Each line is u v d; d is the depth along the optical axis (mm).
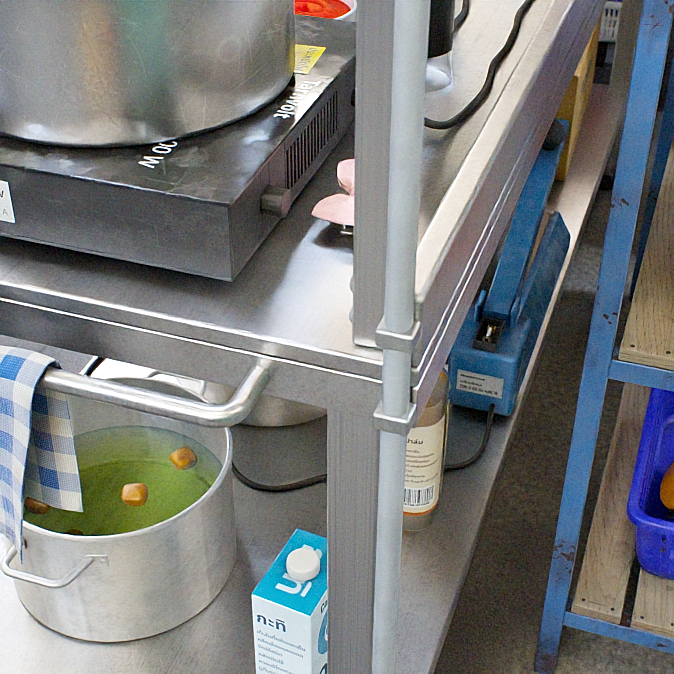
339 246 774
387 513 716
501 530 1665
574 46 1068
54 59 703
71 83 711
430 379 705
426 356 680
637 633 1366
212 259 718
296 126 774
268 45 766
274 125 771
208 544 1217
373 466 763
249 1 732
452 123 907
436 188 838
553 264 1747
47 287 733
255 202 734
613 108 2287
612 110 2279
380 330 636
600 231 2334
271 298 724
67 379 697
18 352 707
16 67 712
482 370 1483
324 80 830
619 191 1055
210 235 708
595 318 1140
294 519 1375
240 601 1274
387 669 806
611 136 2188
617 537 1464
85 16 686
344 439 758
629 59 2294
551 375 1955
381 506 716
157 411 681
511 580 1589
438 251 675
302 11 1036
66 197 729
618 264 1097
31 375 695
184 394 1320
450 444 1484
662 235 1324
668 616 1362
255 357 702
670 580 1407
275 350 693
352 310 671
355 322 674
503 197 839
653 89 991
